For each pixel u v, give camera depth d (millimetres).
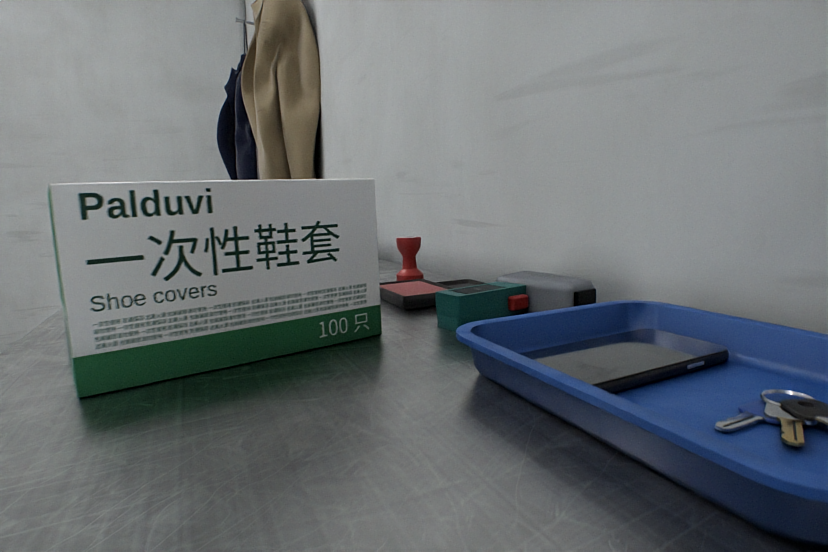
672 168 434
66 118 2581
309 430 274
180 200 357
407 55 910
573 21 525
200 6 2765
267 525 192
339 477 225
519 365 279
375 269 458
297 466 236
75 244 322
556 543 175
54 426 288
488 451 243
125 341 344
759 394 285
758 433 239
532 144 609
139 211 342
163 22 2704
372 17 1051
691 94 410
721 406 273
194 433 275
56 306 2660
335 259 433
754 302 378
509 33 628
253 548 179
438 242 866
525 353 352
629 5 457
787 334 315
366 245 450
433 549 175
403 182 980
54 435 276
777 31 343
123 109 2680
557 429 263
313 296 425
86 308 329
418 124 895
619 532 179
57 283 2650
